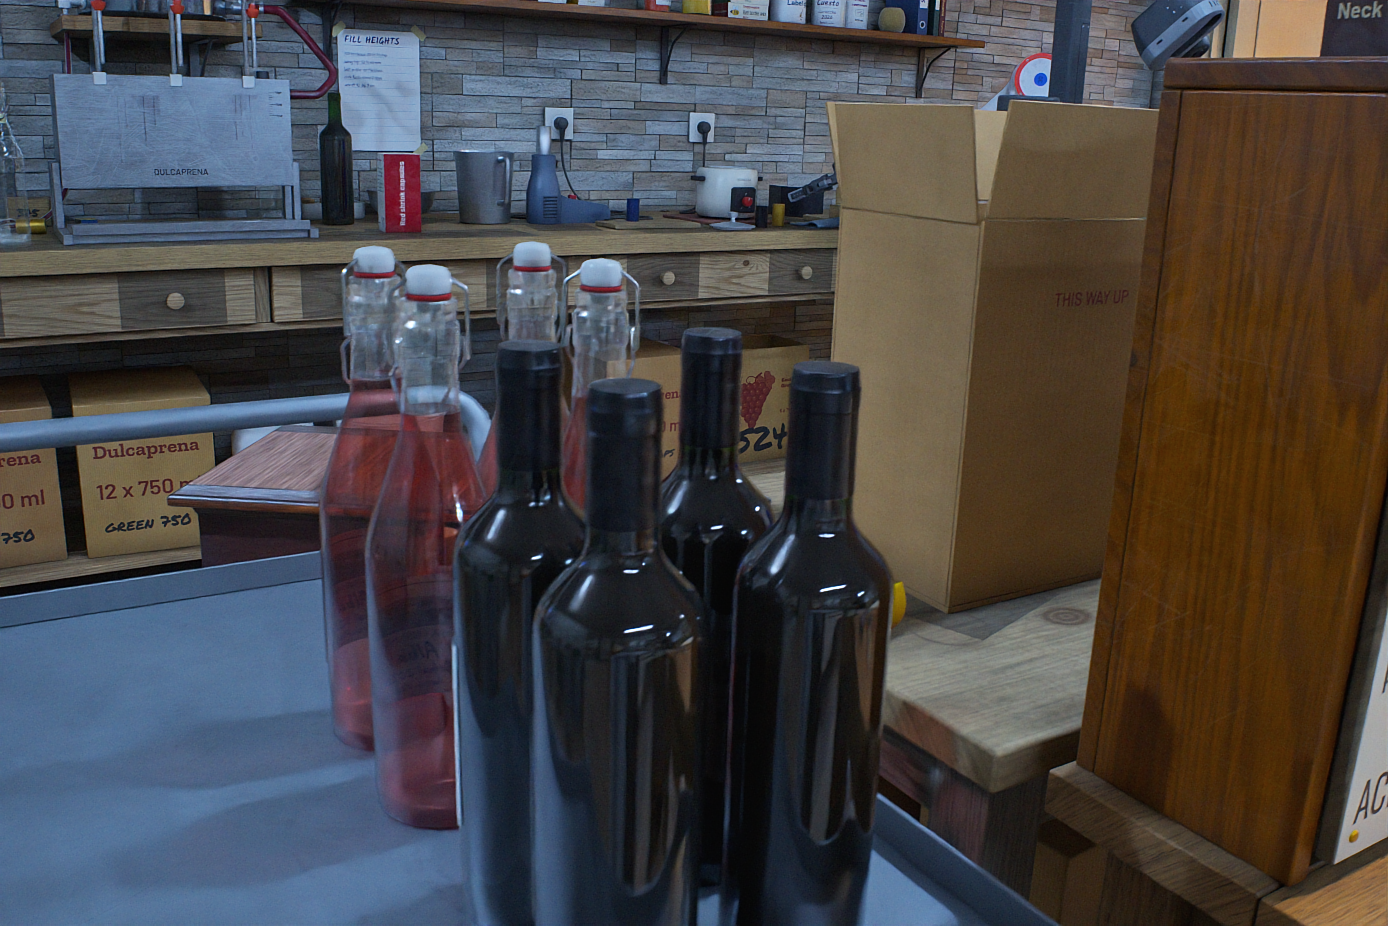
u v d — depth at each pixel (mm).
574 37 3338
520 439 563
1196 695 666
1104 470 1062
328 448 1657
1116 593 707
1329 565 589
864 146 1009
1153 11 1631
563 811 506
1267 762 631
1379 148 544
